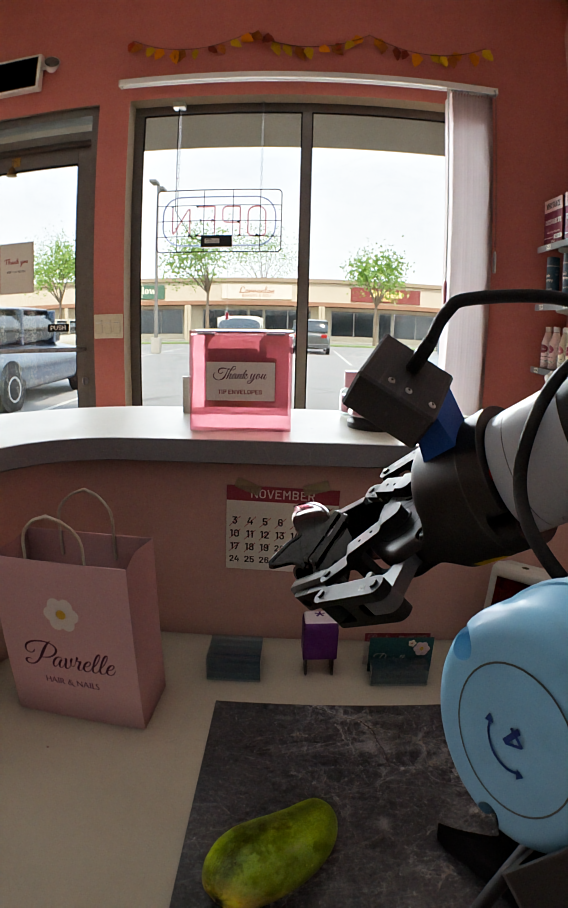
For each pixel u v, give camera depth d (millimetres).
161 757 509
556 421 209
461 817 432
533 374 2411
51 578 509
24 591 516
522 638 99
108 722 551
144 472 695
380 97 2113
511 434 228
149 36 2045
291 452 642
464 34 2008
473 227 2152
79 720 551
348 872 378
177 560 725
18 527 647
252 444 641
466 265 2196
